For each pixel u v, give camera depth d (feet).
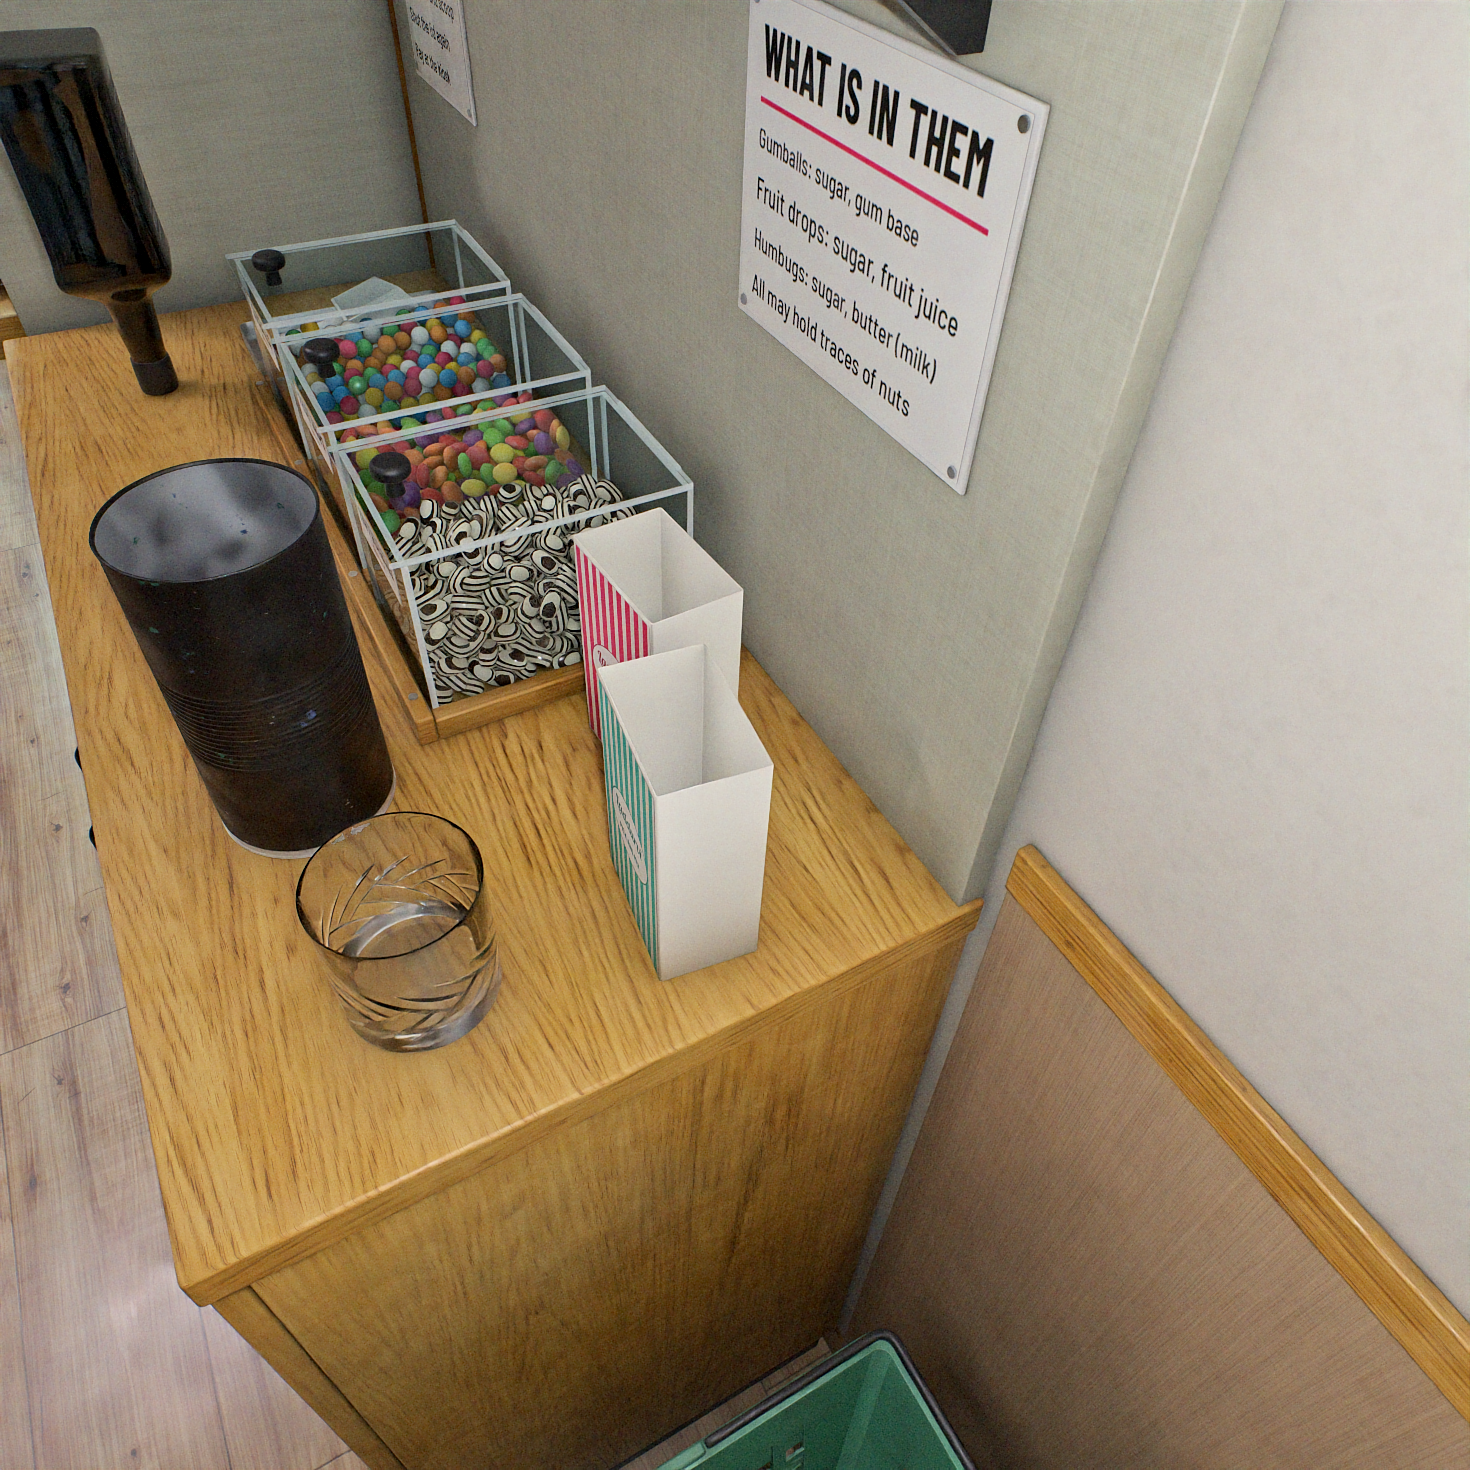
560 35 2.317
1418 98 0.963
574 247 2.638
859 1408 3.068
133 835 2.060
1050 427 1.401
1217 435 1.266
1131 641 1.500
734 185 1.892
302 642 1.741
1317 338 1.119
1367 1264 1.444
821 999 1.958
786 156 1.705
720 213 1.966
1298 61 1.045
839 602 2.047
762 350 1.993
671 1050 1.802
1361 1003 1.351
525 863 2.054
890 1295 3.282
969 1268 2.675
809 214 1.701
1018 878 1.885
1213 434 1.270
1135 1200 1.915
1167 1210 1.838
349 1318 1.881
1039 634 1.556
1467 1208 1.310
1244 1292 1.723
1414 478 1.077
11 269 3.299
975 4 1.248
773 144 1.726
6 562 7.245
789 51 1.610
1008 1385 2.699
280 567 1.638
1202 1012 1.622
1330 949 1.367
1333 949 1.363
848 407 1.802
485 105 2.864
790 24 1.587
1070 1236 2.167
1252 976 1.505
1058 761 1.732
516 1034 1.808
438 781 2.187
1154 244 1.170
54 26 2.989
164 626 1.636
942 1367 3.082
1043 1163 2.167
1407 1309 1.406
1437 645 1.113
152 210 2.865
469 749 2.251
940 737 1.885
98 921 5.343
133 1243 4.317
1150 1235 1.909
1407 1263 1.406
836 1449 3.169
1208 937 1.557
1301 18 1.029
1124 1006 1.734
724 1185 2.383
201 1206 1.594
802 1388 2.805
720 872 1.726
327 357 2.395
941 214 1.434
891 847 2.120
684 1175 2.225
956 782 1.887
